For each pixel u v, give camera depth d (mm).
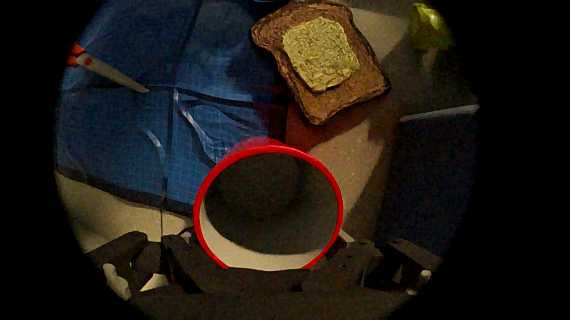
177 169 200
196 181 202
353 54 182
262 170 196
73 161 201
